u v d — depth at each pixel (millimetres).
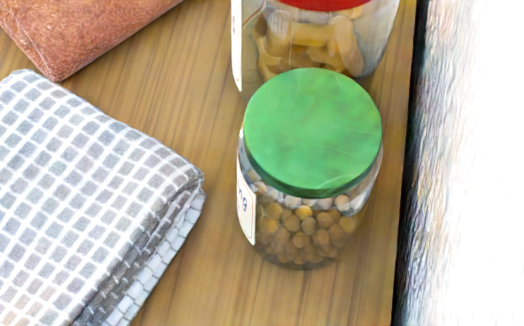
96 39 615
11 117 538
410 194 627
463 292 393
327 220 536
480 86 424
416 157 622
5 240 504
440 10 618
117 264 490
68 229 503
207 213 584
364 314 552
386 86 633
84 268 486
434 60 606
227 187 593
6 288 494
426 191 559
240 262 568
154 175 515
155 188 509
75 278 483
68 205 512
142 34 652
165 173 516
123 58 642
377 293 559
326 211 546
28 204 511
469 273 387
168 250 561
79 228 503
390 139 612
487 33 426
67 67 612
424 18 694
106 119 541
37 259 498
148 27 655
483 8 445
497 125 372
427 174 564
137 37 651
